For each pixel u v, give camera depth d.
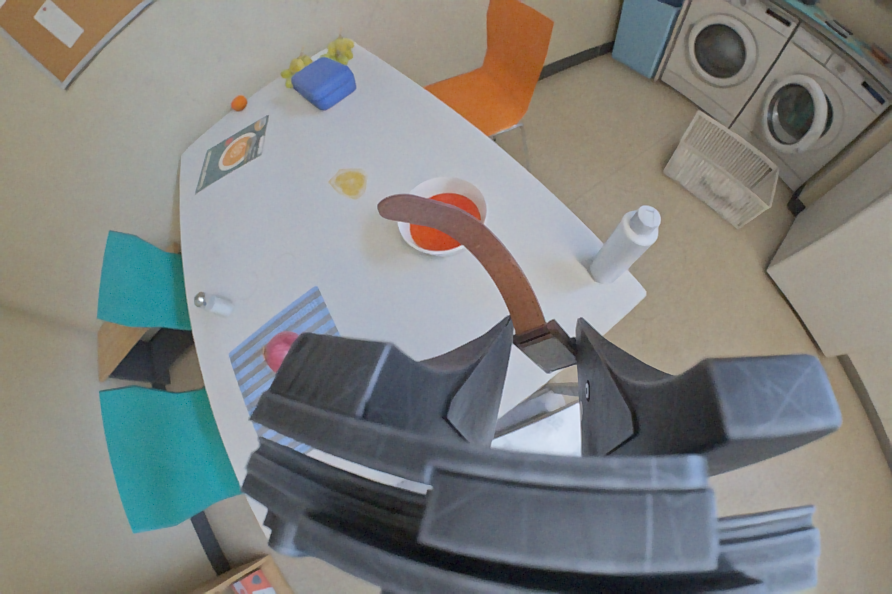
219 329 0.511
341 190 0.577
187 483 0.503
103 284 0.574
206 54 0.631
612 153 1.383
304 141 0.662
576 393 0.636
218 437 0.679
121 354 0.889
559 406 0.898
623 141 1.403
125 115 0.570
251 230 0.585
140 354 1.171
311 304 0.493
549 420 0.422
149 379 1.151
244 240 0.578
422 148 0.585
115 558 0.466
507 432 0.436
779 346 0.922
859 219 0.494
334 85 0.648
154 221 0.916
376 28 0.920
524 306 0.130
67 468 0.507
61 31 0.243
